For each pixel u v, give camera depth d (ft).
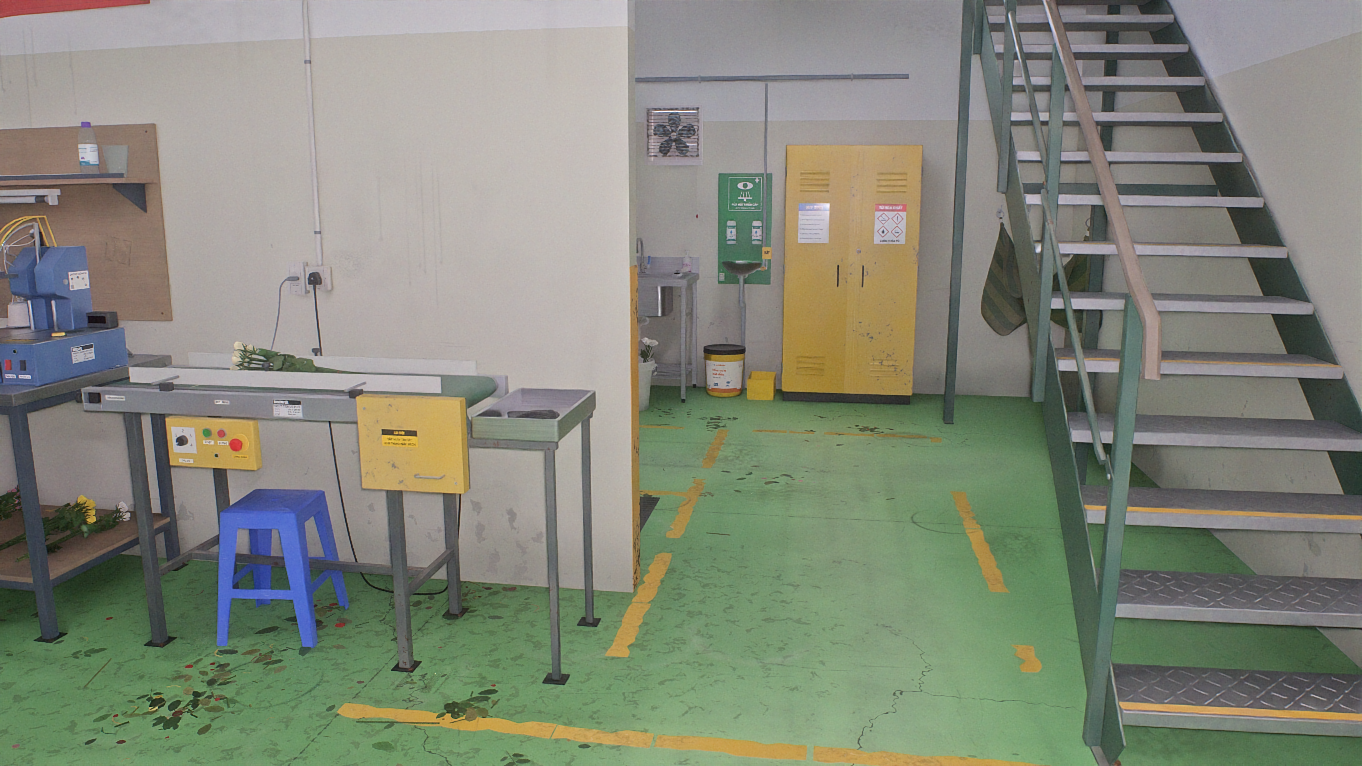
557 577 9.089
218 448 9.200
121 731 8.232
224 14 10.831
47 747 7.940
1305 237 10.842
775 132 22.520
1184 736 8.217
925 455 17.537
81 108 11.334
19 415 9.469
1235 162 12.466
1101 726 7.996
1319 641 9.963
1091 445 18.233
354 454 11.628
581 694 9.027
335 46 10.701
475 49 10.466
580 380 11.001
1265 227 11.714
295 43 10.766
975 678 9.314
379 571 10.080
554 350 10.981
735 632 10.349
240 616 10.630
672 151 23.404
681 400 22.068
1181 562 12.267
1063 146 21.587
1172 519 8.779
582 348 10.925
